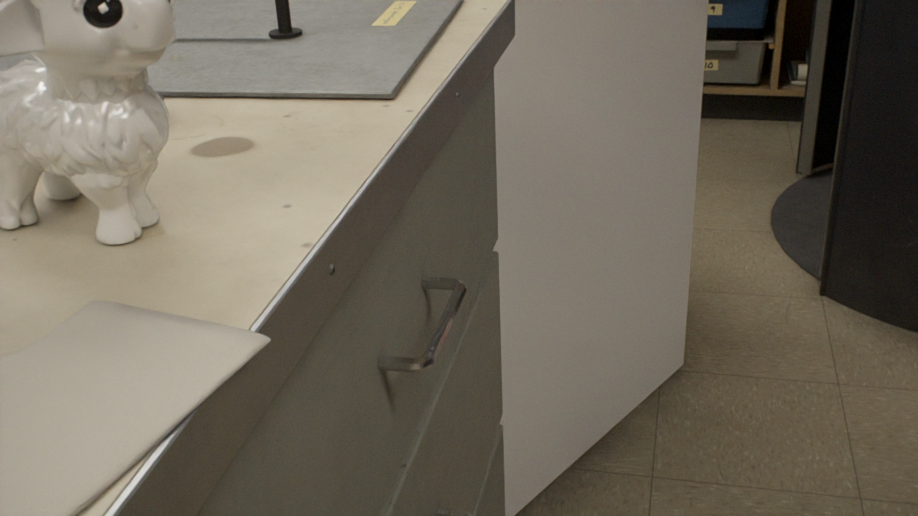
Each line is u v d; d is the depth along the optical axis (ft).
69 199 1.777
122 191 1.568
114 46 1.410
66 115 1.480
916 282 6.047
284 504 1.629
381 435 2.159
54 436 1.123
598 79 4.356
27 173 1.613
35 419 1.154
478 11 2.937
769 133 9.393
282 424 1.600
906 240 5.998
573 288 4.666
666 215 5.219
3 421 1.153
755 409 5.530
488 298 3.290
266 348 1.377
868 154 6.016
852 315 6.384
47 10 1.367
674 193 5.224
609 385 5.226
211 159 1.928
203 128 2.094
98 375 1.232
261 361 1.363
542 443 4.829
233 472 1.429
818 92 7.982
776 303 6.559
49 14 1.369
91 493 1.038
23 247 1.605
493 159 3.223
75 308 1.416
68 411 1.165
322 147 1.962
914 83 5.642
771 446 5.234
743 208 7.911
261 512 1.538
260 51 2.556
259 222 1.655
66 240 1.623
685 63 4.941
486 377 3.345
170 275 1.496
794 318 6.380
